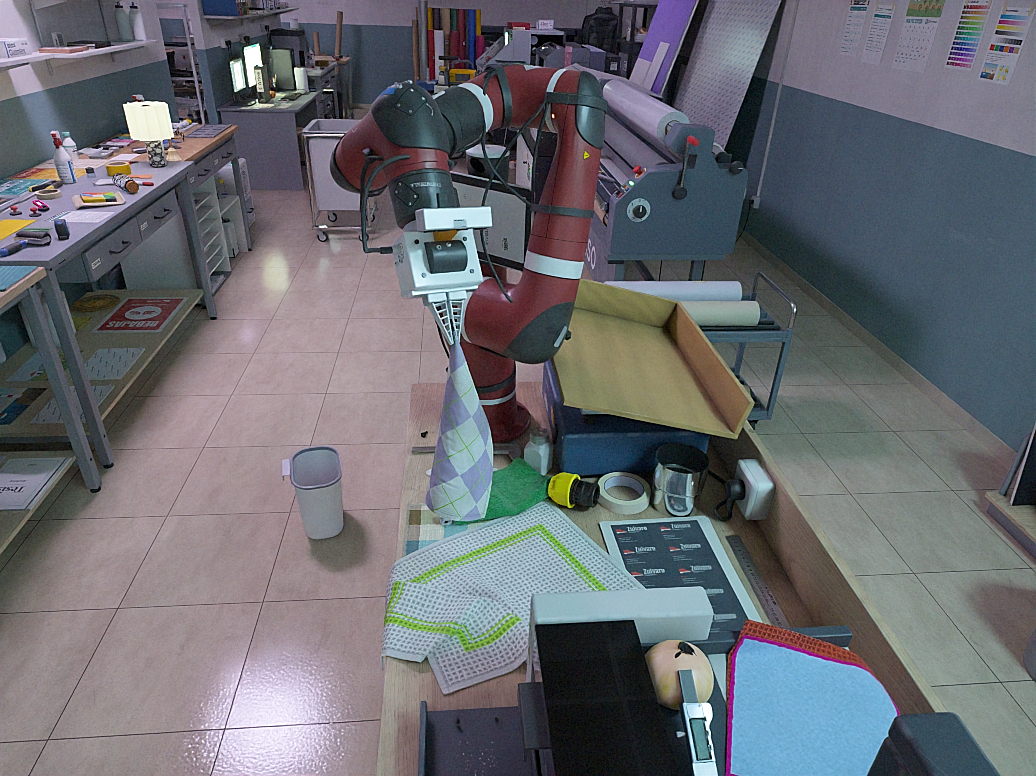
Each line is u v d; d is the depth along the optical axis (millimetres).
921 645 2190
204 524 2568
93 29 4151
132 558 2406
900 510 2772
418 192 861
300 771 1775
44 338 2370
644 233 3302
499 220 1328
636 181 3193
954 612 2314
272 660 2063
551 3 10855
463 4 10754
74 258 2657
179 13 10477
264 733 1862
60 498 2669
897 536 2636
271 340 3904
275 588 2308
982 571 2487
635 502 1333
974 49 3230
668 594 895
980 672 2108
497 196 1309
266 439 3058
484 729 916
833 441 3192
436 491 953
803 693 857
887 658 930
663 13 7123
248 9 6357
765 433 3233
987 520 2736
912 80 3669
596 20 9245
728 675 877
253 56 6818
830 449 3134
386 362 3720
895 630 2239
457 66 9452
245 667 2039
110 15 4362
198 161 4135
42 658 2043
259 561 2413
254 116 6385
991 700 2024
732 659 896
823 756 786
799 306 4594
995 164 3119
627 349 1527
